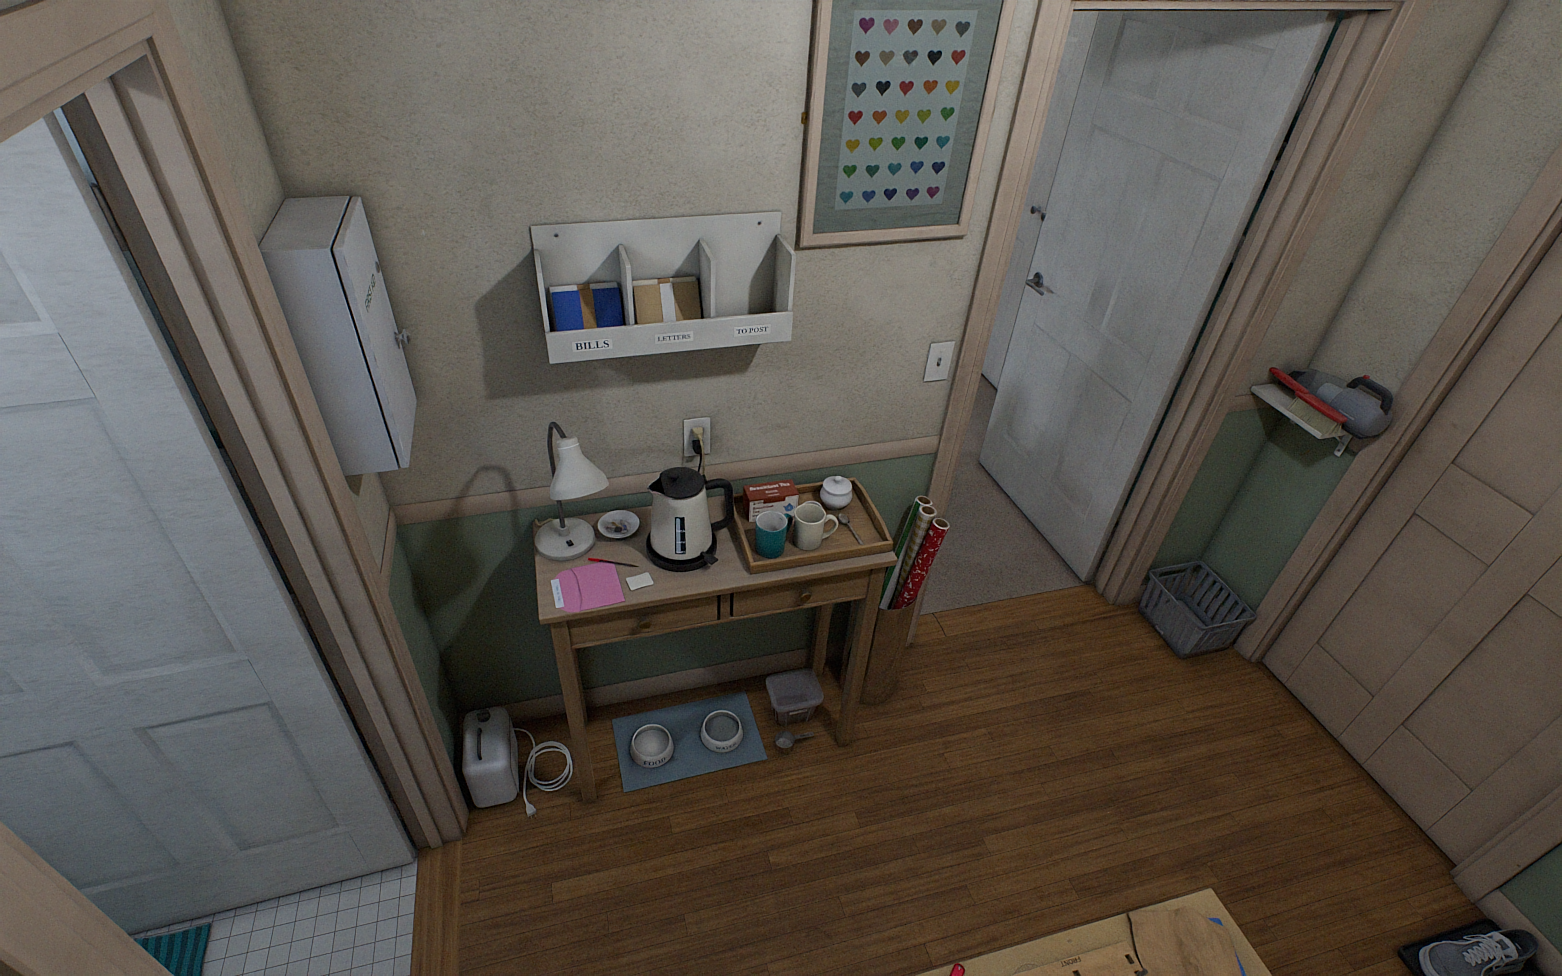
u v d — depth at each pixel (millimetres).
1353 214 2153
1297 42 1986
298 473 1404
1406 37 1839
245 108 1316
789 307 1738
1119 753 2549
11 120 709
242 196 1247
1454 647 2210
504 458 1938
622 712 2607
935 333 2039
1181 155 2376
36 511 1271
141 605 1435
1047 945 1338
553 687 2521
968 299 1999
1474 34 1899
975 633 2929
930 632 2920
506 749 2252
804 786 2421
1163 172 2458
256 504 1421
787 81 1562
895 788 2426
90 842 1774
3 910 556
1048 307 3088
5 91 688
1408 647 2343
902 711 2648
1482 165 1965
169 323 1193
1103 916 2148
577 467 1636
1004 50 1612
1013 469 3494
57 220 1037
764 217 1718
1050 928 2119
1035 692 2728
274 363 1285
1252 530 2786
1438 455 2183
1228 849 2309
